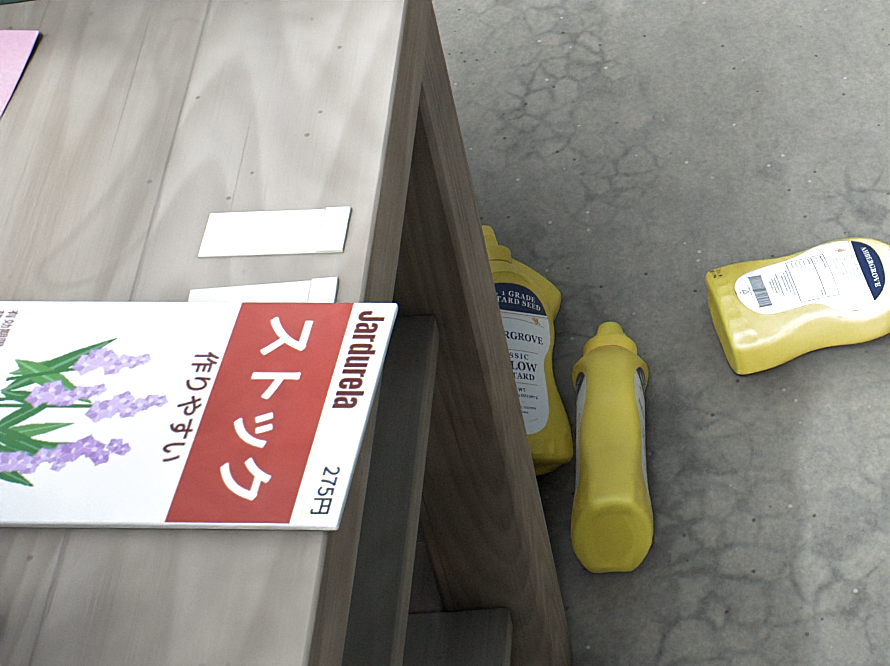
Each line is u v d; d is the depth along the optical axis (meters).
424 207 0.907
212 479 0.516
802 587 1.341
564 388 1.476
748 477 1.409
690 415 1.452
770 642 1.311
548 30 1.783
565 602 1.339
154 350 0.550
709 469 1.416
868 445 1.426
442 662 1.133
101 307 0.563
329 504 0.508
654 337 1.509
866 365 1.481
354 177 0.604
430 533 1.100
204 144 0.618
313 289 0.569
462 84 1.733
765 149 1.657
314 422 0.528
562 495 1.404
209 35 0.657
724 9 1.796
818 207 1.605
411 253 0.930
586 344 1.432
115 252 0.585
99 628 0.491
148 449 0.525
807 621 1.321
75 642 0.488
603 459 1.313
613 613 1.332
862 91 1.706
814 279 1.476
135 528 0.512
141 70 0.645
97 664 0.483
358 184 0.602
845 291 1.467
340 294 0.569
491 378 1.007
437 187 0.898
